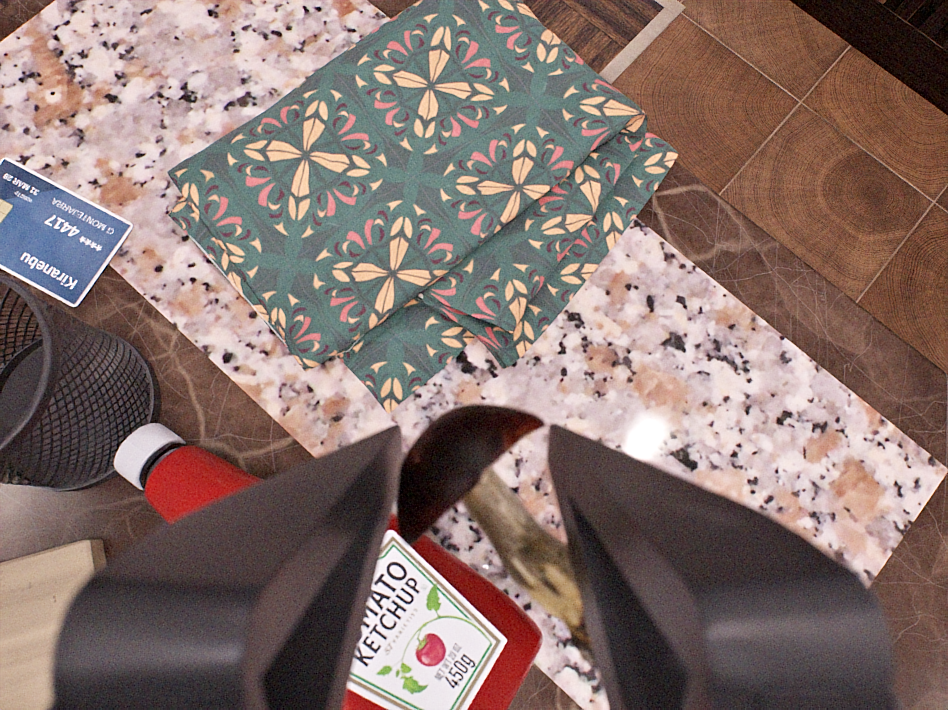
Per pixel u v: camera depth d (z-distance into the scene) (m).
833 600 0.070
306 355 0.336
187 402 0.346
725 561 0.077
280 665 0.102
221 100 0.388
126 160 0.376
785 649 0.068
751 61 1.357
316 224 0.356
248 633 0.068
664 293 0.372
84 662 0.067
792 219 1.275
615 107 0.361
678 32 1.365
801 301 0.375
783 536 0.083
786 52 1.366
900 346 0.371
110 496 0.333
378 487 0.123
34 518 0.329
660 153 0.381
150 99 0.386
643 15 1.371
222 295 0.359
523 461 0.346
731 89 1.338
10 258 0.358
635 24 1.365
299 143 0.357
